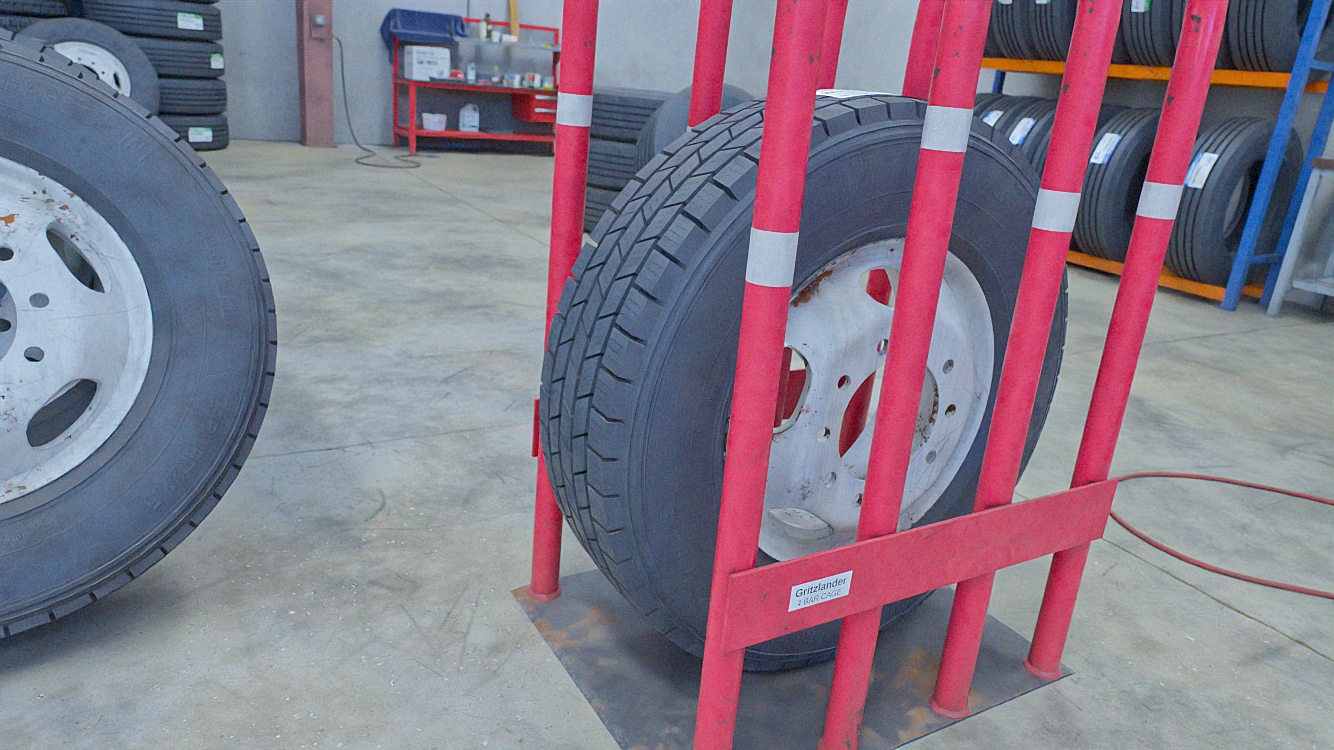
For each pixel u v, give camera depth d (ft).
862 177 4.244
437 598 5.786
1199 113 4.531
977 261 4.950
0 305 5.427
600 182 17.824
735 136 4.305
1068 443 9.518
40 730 4.420
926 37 5.911
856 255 4.599
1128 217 20.426
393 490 7.119
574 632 5.547
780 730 4.885
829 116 4.183
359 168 24.394
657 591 4.496
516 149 32.666
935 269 3.884
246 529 6.363
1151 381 12.025
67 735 4.406
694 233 3.970
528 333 11.453
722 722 4.091
